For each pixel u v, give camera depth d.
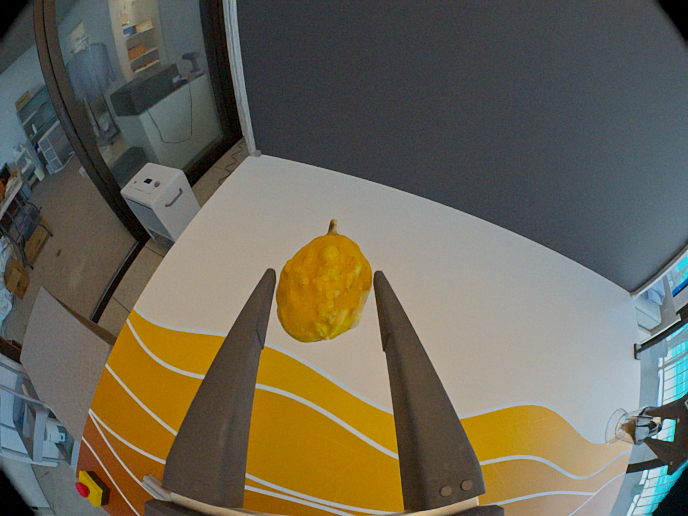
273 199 0.645
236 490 0.060
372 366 0.439
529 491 0.262
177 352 0.418
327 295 0.143
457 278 0.548
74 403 0.353
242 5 0.355
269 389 0.403
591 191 0.415
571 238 0.548
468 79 0.384
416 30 0.341
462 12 0.275
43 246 1.248
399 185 0.677
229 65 1.443
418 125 0.515
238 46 0.450
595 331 0.469
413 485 0.062
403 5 0.304
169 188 0.974
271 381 0.412
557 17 0.181
